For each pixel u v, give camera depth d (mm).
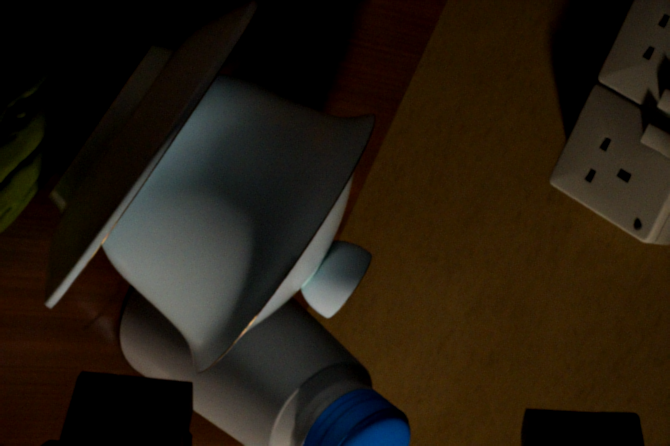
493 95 1161
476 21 1175
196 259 510
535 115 1137
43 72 513
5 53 538
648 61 1047
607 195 1060
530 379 1124
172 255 512
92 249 492
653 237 1041
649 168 1041
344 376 594
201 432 697
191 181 506
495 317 1146
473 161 1168
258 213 506
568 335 1107
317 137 521
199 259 510
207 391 606
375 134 678
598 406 1087
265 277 504
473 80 1173
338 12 630
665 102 1030
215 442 706
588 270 1100
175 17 579
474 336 1156
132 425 209
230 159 508
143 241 514
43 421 632
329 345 601
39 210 580
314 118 530
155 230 511
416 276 1193
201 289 514
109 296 623
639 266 1075
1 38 534
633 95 1052
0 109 513
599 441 212
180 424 210
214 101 518
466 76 1177
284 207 506
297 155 514
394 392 1198
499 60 1159
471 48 1176
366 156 681
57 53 514
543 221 1126
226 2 591
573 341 1104
